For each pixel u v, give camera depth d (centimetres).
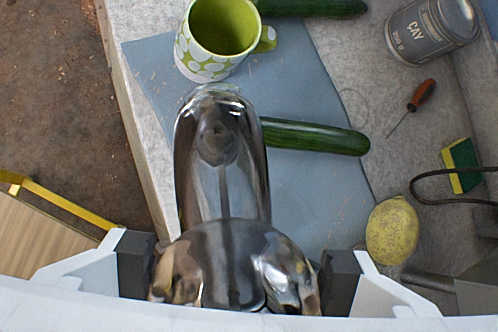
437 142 60.3
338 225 53.0
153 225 128.4
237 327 7.2
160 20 47.9
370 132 56.2
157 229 109.6
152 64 47.0
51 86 121.4
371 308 10.7
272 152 50.9
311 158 52.6
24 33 119.3
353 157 54.7
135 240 11.6
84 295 7.5
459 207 60.8
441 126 61.0
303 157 52.3
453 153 58.3
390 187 56.4
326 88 54.3
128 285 11.2
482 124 61.0
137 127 46.3
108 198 124.5
